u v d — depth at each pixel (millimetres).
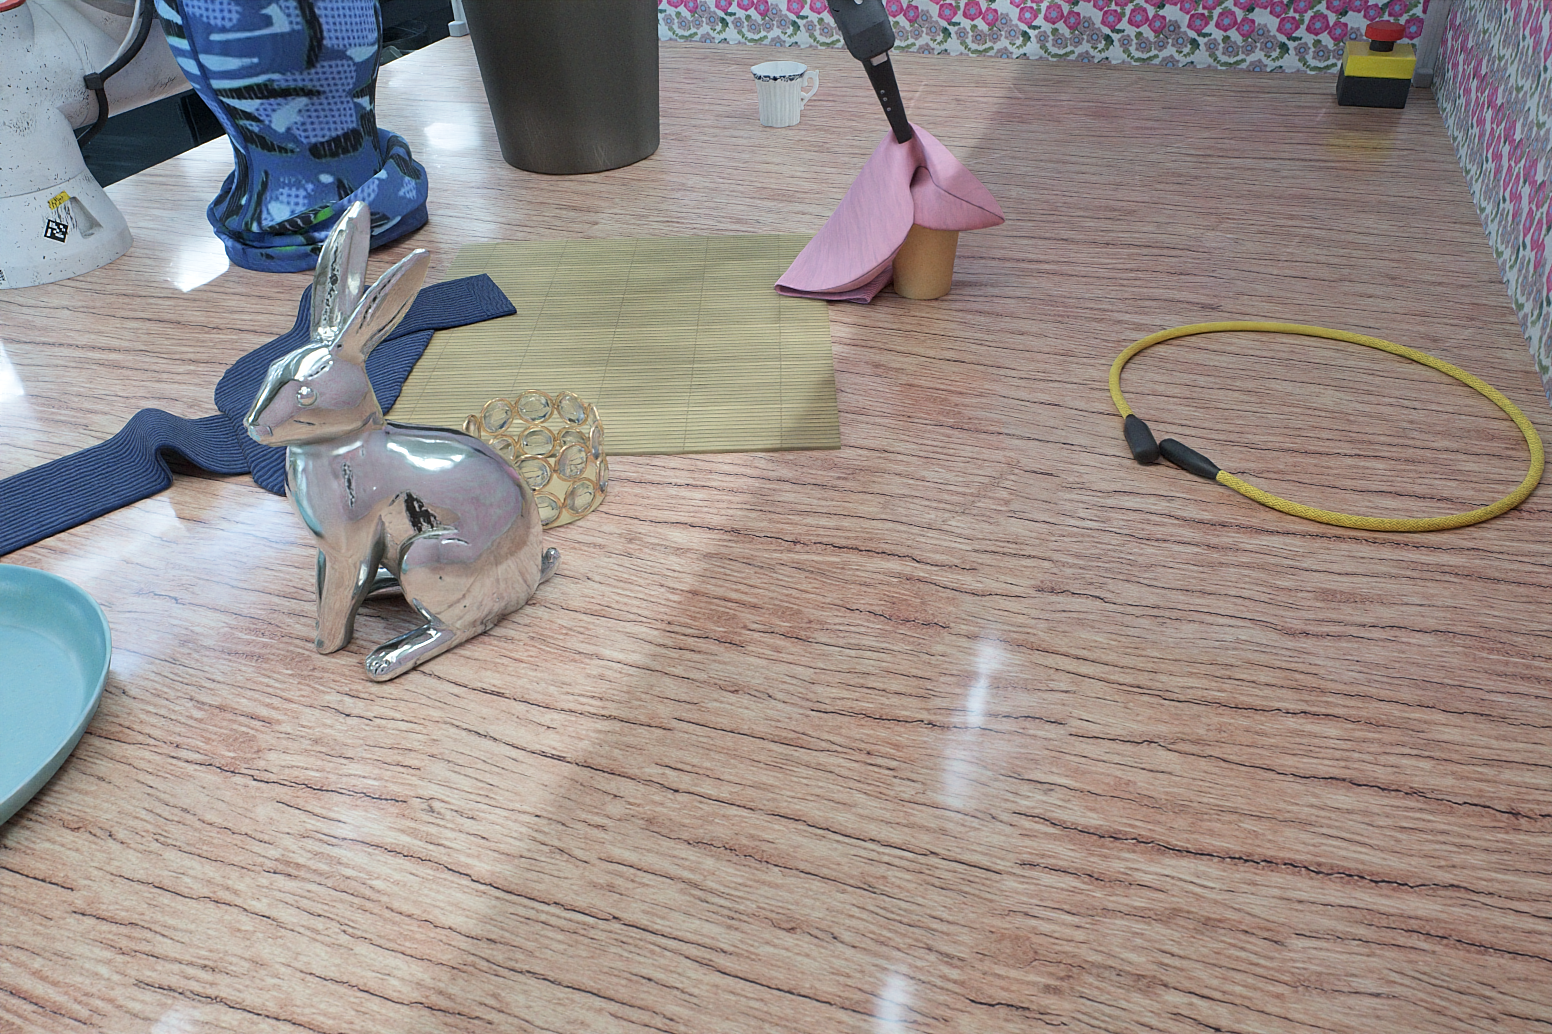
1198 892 478
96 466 768
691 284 980
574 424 744
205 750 560
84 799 537
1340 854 492
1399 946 456
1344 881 481
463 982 455
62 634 619
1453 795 516
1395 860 488
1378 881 480
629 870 496
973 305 937
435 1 2896
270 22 928
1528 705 559
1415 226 1044
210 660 613
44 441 804
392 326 541
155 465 757
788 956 460
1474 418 774
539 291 977
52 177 1015
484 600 602
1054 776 531
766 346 883
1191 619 617
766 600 640
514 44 1134
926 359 864
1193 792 521
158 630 635
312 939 472
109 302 991
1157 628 612
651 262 1020
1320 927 463
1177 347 868
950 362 859
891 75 844
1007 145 1260
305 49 950
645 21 1184
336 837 515
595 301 957
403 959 464
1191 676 582
